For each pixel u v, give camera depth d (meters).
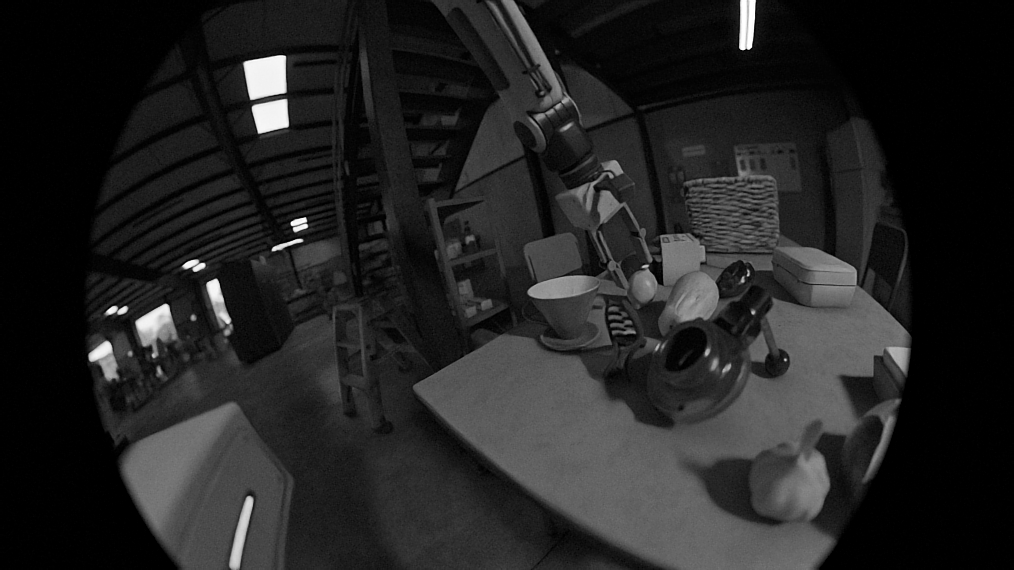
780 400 0.121
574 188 0.298
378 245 14.763
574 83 3.172
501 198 5.479
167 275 4.987
